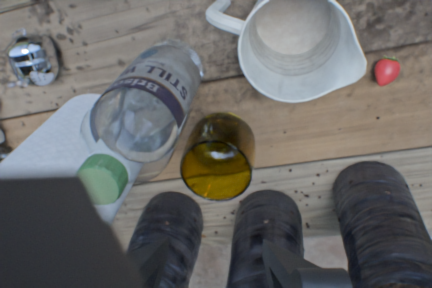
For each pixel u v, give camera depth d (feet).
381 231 1.260
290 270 0.579
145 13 1.422
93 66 1.552
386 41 1.361
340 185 1.575
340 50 1.159
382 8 1.309
